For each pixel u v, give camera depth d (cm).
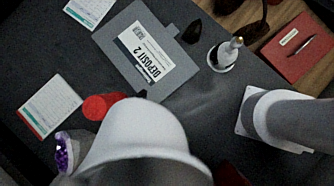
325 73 57.6
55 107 40.8
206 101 40.8
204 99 40.8
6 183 33.3
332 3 54.7
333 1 54.6
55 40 42.5
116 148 6.9
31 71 42.1
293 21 50.1
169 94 37.4
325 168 38.0
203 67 41.3
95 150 7.4
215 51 36.5
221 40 41.7
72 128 41.0
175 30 38.4
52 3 43.2
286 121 25.8
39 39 42.6
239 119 39.8
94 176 6.1
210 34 41.8
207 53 41.6
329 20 56.6
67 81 41.8
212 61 38.7
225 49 33.8
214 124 40.4
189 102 40.8
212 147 40.0
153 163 6.2
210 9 59.8
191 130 40.4
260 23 47.5
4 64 42.4
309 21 50.0
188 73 37.6
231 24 59.3
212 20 42.1
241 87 40.8
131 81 37.7
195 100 40.9
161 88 37.5
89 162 6.8
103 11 42.6
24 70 42.2
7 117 41.5
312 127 20.7
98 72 41.8
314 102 22.6
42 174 37.8
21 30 42.9
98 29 42.5
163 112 11.0
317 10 57.6
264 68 41.0
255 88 40.2
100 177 5.8
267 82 40.8
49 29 42.7
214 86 41.0
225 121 40.4
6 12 42.1
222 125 40.3
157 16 42.4
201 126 40.4
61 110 40.7
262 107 32.9
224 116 40.5
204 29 42.0
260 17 59.3
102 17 42.5
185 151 10.1
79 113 41.2
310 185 38.0
